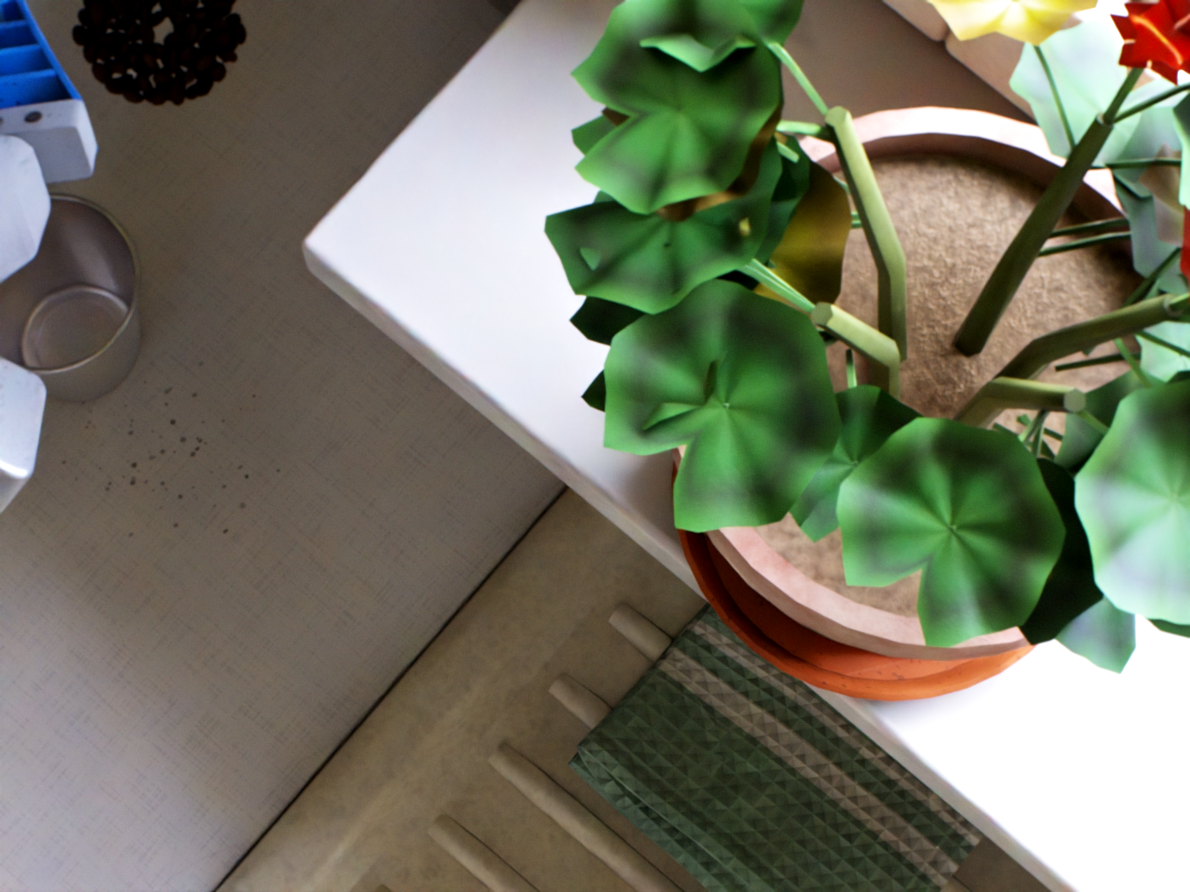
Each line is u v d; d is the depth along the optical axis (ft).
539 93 2.788
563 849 3.431
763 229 1.957
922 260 2.334
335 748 3.458
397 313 2.751
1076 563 1.963
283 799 3.446
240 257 3.568
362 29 3.620
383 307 2.754
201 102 3.606
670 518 2.711
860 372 2.318
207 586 3.494
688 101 1.934
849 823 3.375
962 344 2.309
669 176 1.921
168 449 3.525
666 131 1.940
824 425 1.961
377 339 3.546
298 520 3.507
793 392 1.972
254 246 3.570
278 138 3.595
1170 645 2.682
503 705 3.461
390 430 3.525
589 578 3.469
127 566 3.500
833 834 3.372
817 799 3.384
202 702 3.469
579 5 2.804
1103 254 2.333
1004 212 2.340
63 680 3.476
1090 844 2.650
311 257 2.772
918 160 2.349
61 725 3.466
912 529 1.935
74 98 2.321
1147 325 2.002
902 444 1.904
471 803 3.442
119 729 3.464
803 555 2.292
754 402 1.990
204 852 3.436
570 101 2.786
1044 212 2.128
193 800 3.448
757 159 1.905
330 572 3.495
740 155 1.885
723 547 2.297
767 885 3.354
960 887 3.398
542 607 3.439
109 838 3.441
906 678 2.663
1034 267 2.332
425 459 3.518
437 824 3.426
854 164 2.018
